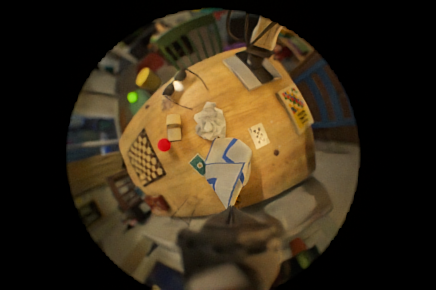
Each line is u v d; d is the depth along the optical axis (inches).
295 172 11.09
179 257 12.73
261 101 10.04
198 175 14.25
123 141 16.90
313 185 11.60
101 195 24.92
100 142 34.08
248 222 2.16
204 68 10.07
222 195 5.99
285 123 9.98
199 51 30.61
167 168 15.19
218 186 7.03
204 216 22.79
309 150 9.71
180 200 16.52
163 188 16.72
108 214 23.62
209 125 9.95
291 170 11.20
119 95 46.22
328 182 8.36
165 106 12.65
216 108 11.30
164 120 13.24
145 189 18.58
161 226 22.17
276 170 11.76
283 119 9.92
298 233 5.86
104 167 31.72
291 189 15.95
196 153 13.47
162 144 11.78
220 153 12.66
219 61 9.34
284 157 11.09
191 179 14.69
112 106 45.42
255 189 13.07
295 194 13.82
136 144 15.40
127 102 47.49
